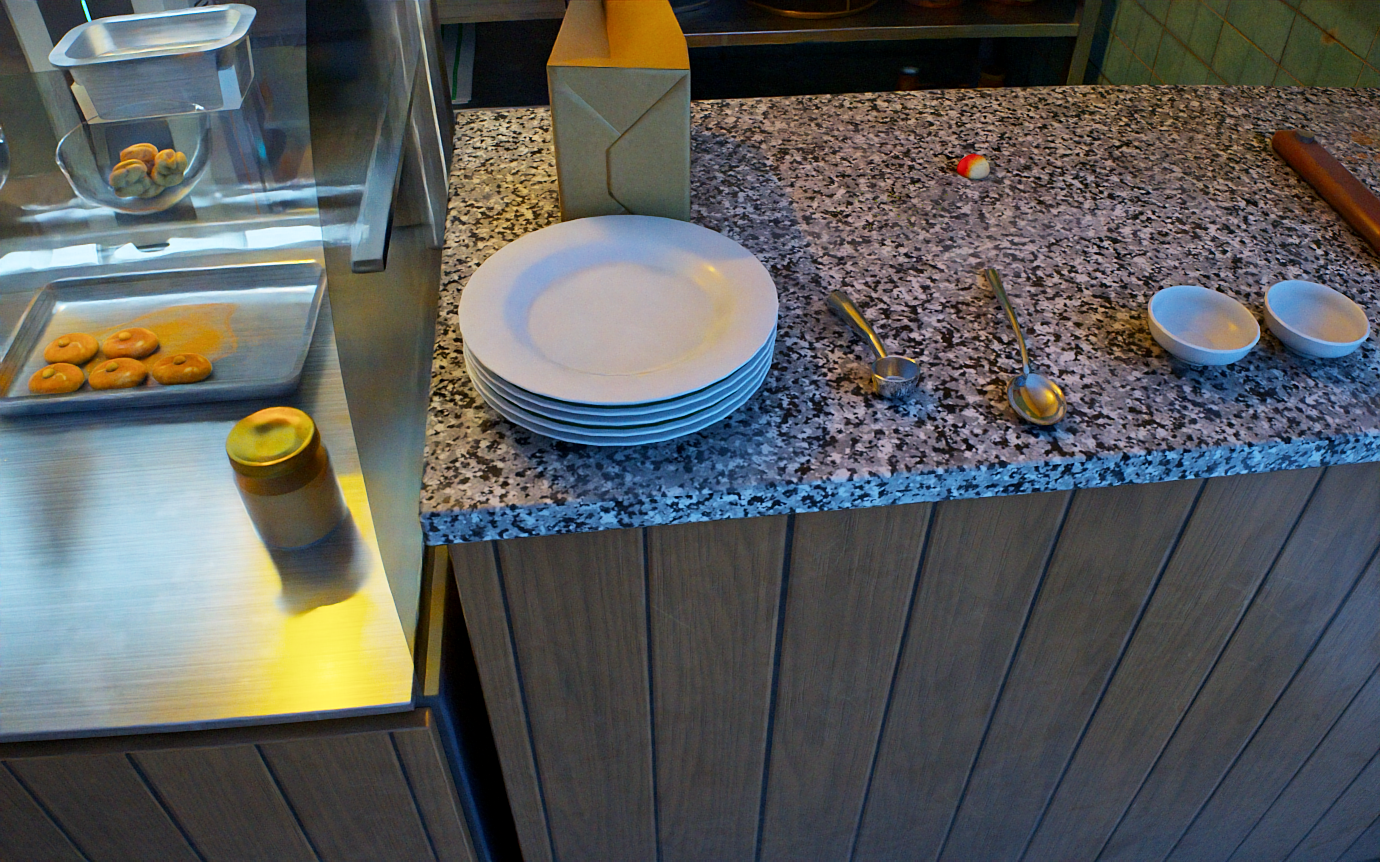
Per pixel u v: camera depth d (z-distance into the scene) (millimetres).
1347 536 813
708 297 731
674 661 808
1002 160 963
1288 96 1089
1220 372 745
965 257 846
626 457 675
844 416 706
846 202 906
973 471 673
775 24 2265
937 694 890
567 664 793
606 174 779
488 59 2483
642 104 739
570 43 759
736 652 811
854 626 807
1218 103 1066
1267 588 847
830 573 758
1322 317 775
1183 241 869
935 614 810
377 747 801
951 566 771
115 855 873
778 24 2266
